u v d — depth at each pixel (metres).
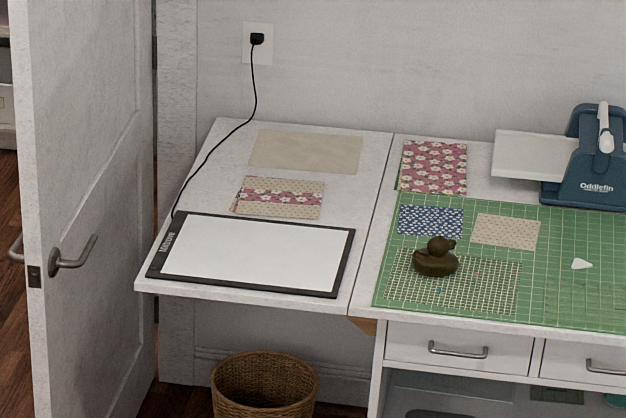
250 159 3.365
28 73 2.685
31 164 2.791
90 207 3.203
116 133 3.382
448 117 3.449
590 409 3.209
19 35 2.648
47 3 2.719
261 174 3.303
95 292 3.390
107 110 3.278
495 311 2.797
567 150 3.229
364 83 3.461
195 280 2.926
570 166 3.070
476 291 2.859
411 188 3.215
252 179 3.276
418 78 3.416
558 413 3.203
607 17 3.208
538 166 3.170
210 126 3.637
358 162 3.334
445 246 2.877
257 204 3.180
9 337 4.303
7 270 4.617
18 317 4.391
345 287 2.895
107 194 3.329
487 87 3.380
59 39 2.863
